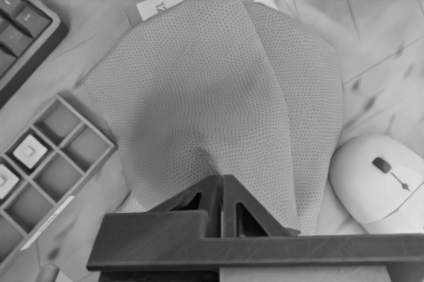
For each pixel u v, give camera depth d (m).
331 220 0.212
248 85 0.184
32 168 0.217
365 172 0.188
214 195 0.107
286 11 0.235
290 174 0.179
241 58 0.191
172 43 0.198
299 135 0.198
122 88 0.212
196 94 0.188
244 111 0.171
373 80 0.226
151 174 0.177
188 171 0.152
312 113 0.198
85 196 0.217
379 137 0.198
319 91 0.200
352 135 0.221
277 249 0.073
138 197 0.193
